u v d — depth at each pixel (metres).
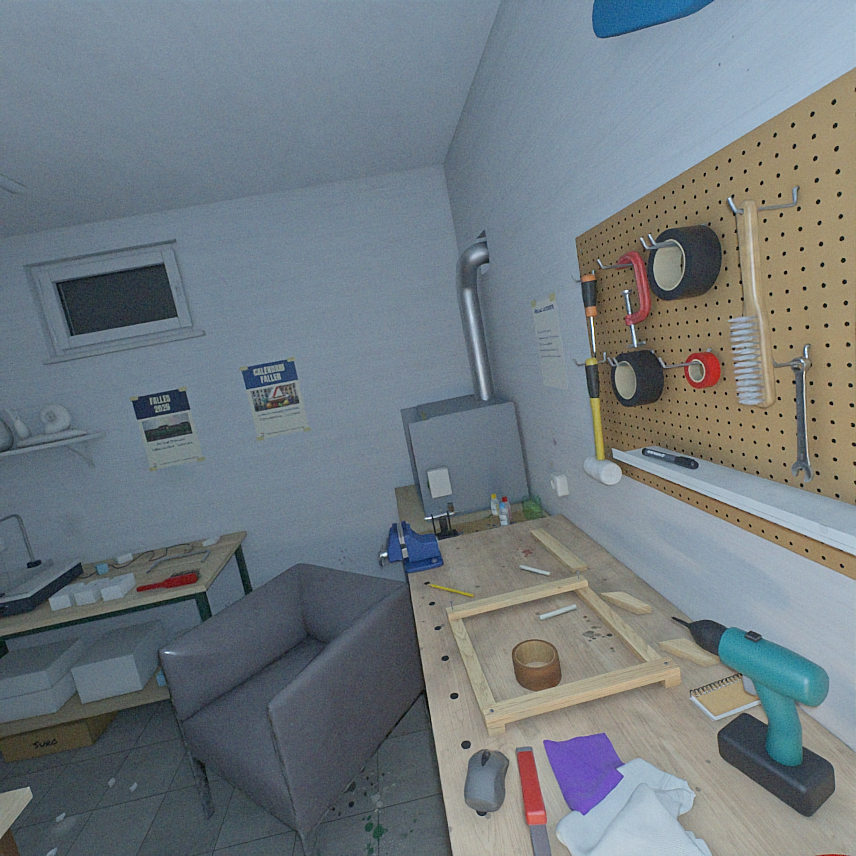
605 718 0.815
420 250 2.544
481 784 0.708
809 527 0.544
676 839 0.583
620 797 0.663
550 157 1.256
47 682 2.251
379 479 2.686
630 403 0.951
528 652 0.984
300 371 2.571
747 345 0.599
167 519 2.612
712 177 0.702
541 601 1.202
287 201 2.455
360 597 1.832
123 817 1.829
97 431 2.520
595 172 1.054
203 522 2.631
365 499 2.694
